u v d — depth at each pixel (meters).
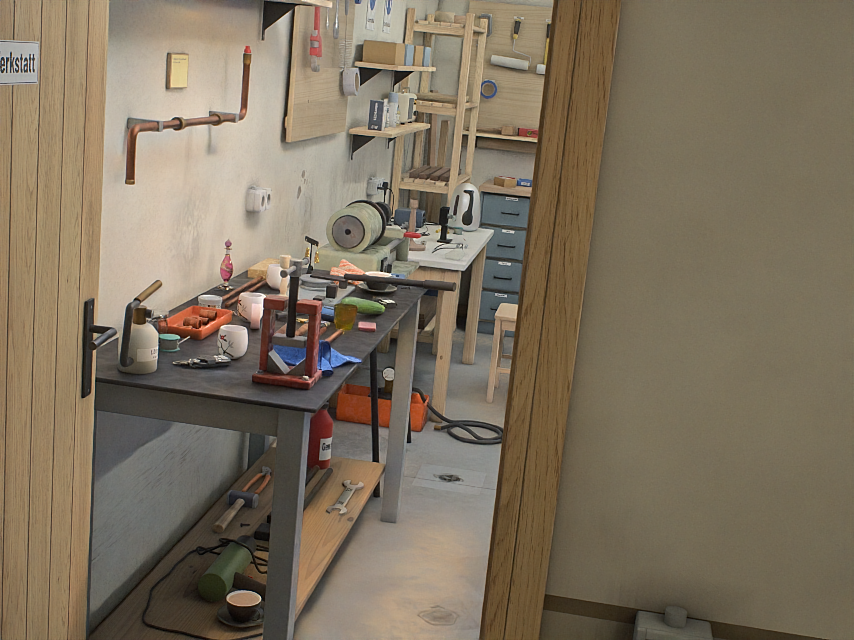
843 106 1.094
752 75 1.101
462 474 4.845
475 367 6.557
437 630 3.505
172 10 3.134
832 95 1.094
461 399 5.912
